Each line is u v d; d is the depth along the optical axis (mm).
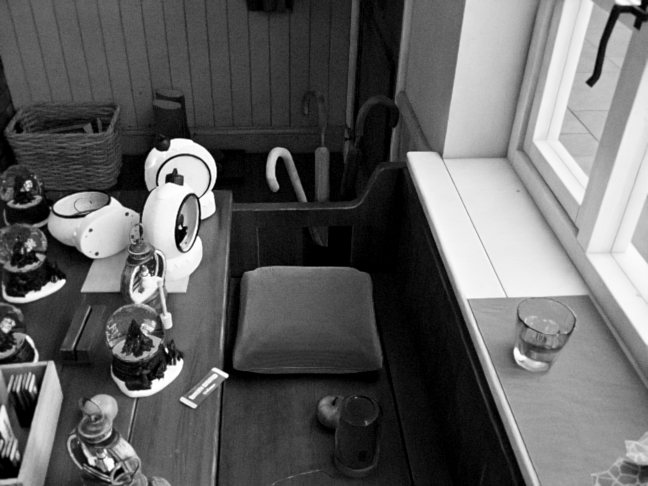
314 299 1659
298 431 1465
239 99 3327
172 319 1316
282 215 1796
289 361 1540
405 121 1868
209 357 1235
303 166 3384
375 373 1611
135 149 3418
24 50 3109
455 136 1547
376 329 1654
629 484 675
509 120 1534
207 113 3356
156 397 1155
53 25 3055
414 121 1823
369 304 1697
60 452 1059
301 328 1576
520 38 1425
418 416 1508
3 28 3046
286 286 1698
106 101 3280
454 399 1345
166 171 1513
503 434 1049
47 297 1360
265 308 1631
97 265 1443
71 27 3066
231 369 1609
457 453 1334
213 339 1274
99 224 1419
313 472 1382
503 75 1470
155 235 1328
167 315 1286
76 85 3222
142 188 3165
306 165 3393
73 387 1168
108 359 1224
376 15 2478
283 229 2920
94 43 3115
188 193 1369
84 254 1480
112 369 1182
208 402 1149
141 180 3195
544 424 938
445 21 1530
